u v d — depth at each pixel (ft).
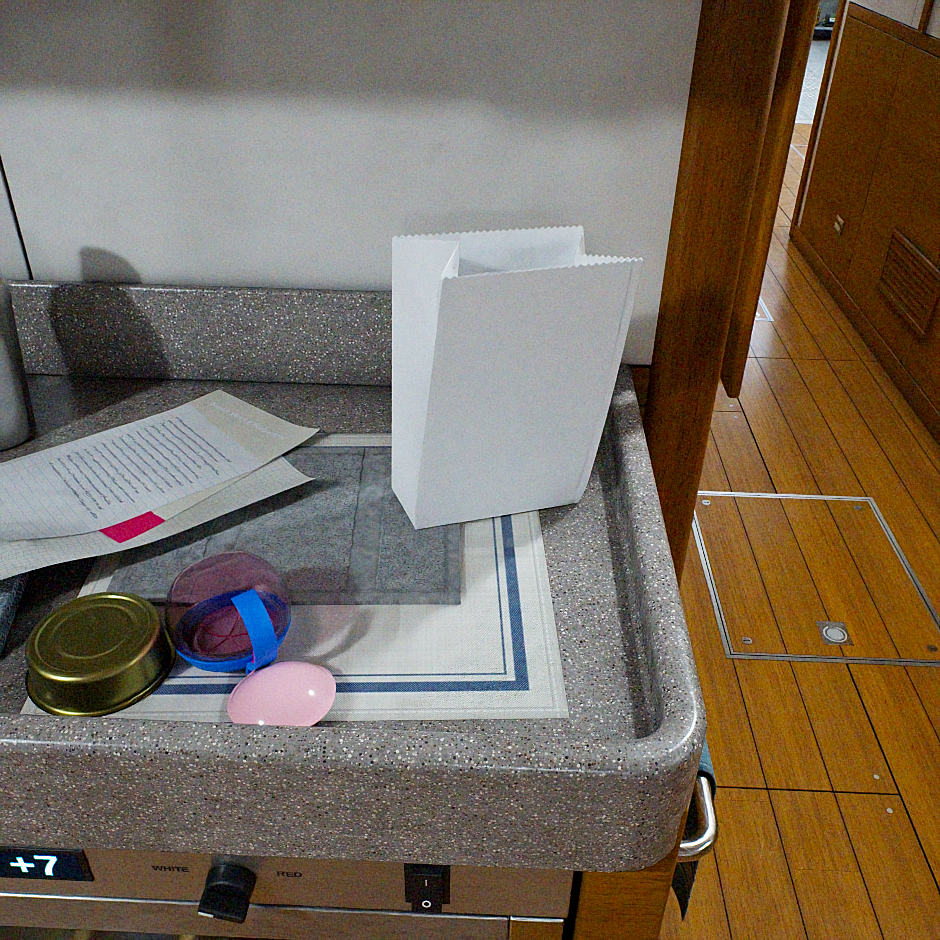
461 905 2.006
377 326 2.884
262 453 2.625
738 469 8.113
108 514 2.379
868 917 4.669
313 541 2.302
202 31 2.474
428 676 1.947
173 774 1.693
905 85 9.550
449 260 2.016
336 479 2.533
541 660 1.991
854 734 5.654
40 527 2.311
